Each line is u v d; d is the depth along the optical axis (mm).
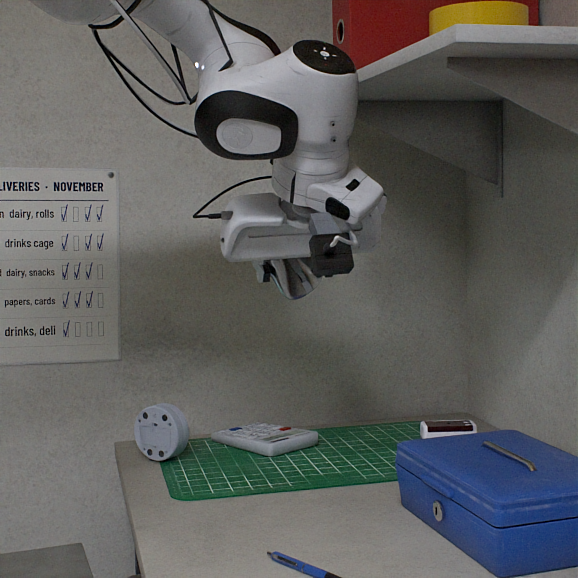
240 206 1115
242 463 1315
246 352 1530
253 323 1530
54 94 1424
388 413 1601
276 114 989
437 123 1443
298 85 983
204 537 1034
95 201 1449
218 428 1528
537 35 923
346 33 1247
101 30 1434
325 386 1569
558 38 929
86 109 1438
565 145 1285
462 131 1455
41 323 1443
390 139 1565
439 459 1029
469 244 1602
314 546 999
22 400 1447
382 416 1599
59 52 1421
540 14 1335
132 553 1508
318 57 985
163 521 1090
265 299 1532
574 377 1288
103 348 1469
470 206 1591
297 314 1547
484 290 1553
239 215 1105
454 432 1220
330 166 1049
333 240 1026
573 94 1035
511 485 929
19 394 1445
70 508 1478
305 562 956
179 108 1473
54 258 1440
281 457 1341
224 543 1014
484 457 1031
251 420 1541
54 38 1418
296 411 1560
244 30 1076
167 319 1494
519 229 1424
